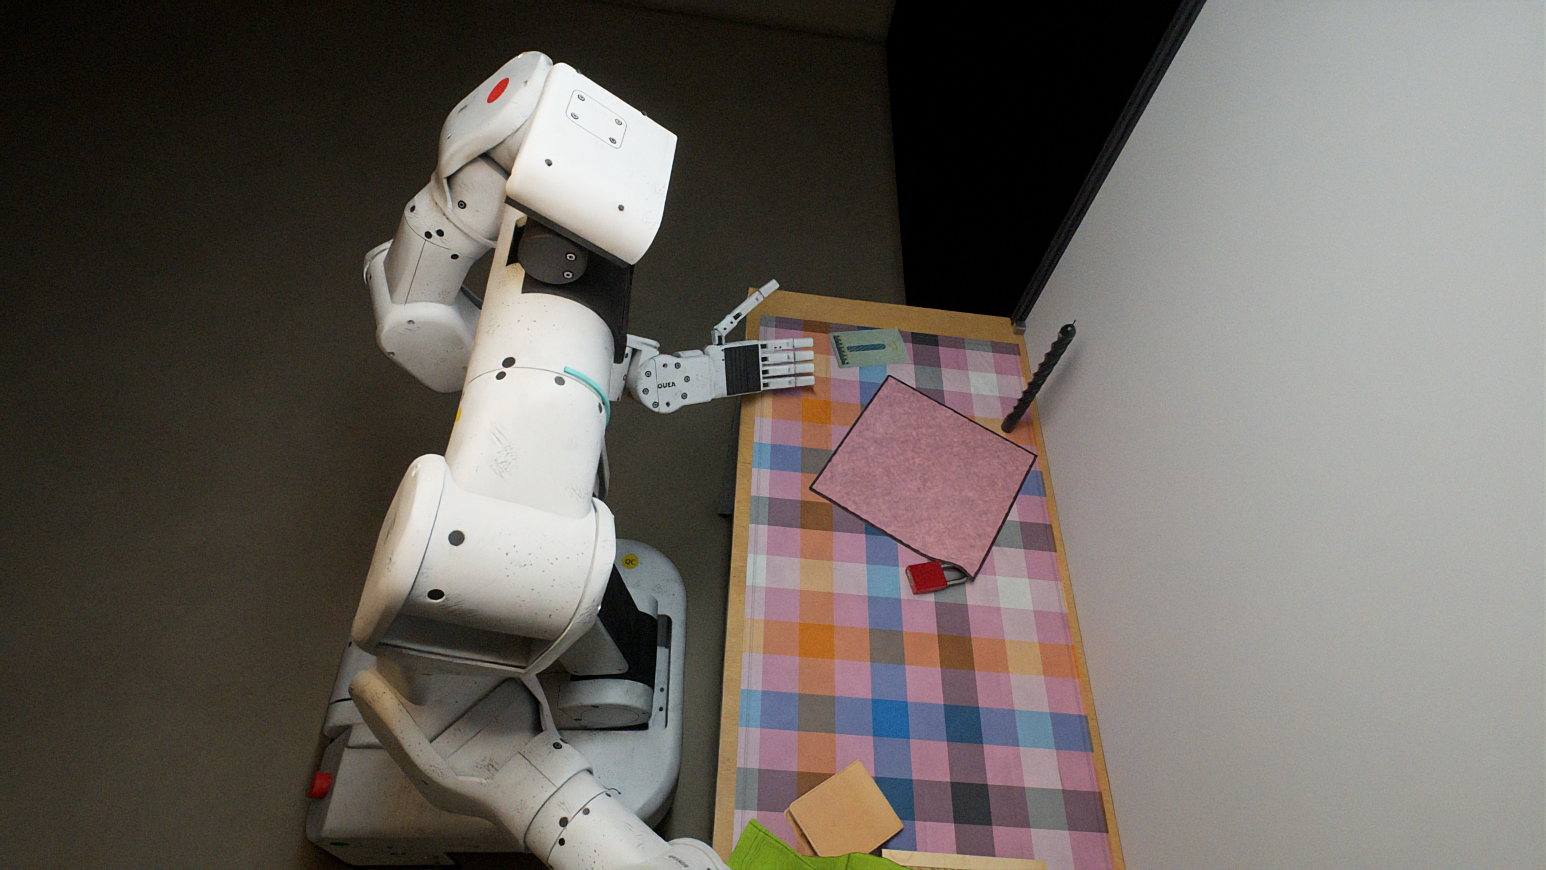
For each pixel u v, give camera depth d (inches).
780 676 42.39
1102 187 48.88
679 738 54.65
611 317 25.07
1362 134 29.41
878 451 51.07
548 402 22.10
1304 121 32.42
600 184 21.23
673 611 59.23
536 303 23.65
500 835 50.30
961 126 85.20
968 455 51.78
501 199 32.63
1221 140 37.69
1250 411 33.81
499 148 30.35
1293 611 30.33
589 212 21.18
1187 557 37.00
